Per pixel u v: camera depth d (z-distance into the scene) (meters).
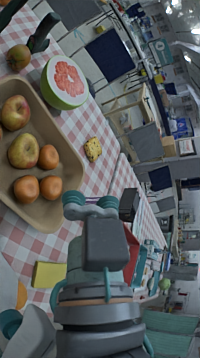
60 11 0.549
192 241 5.078
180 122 6.578
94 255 0.079
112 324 0.058
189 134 6.009
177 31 8.570
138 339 0.056
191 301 6.115
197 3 2.275
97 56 0.850
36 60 0.329
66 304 0.070
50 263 0.307
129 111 2.970
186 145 1.902
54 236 0.348
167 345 1.372
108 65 0.907
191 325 1.443
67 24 0.621
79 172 0.380
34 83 0.328
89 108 0.533
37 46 0.281
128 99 3.068
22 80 0.236
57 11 0.547
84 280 0.084
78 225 0.426
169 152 1.727
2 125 0.254
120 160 0.710
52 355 0.716
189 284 7.063
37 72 0.335
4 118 0.218
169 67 13.417
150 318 2.044
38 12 1.014
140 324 0.063
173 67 13.189
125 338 0.054
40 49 0.310
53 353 0.738
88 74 1.814
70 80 0.332
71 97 0.332
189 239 5.223
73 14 0.569
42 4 1.039
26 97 0.269
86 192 0.474
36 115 0.298
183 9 4.049
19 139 0.238
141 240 0.874
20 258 0.258
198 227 9.344
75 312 0.060
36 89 0.335
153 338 1.668
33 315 0.078
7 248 0.239
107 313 0.059
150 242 0.886
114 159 0.656
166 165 1.487
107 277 0.077
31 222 0.240
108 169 0.604
